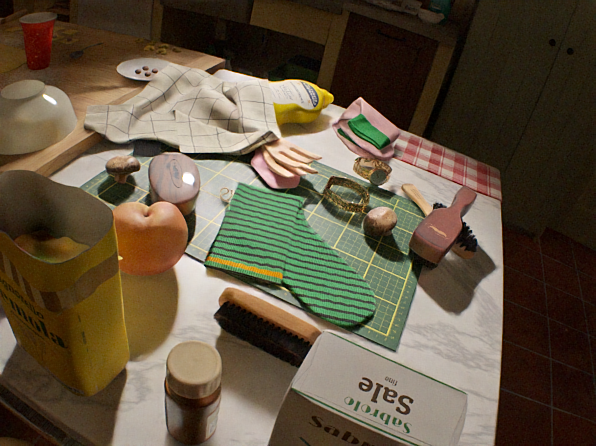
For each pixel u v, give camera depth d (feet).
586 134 6.074
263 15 6.594
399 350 1.530
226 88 2.741
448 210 1.945
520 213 7.305
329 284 1.681
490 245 2.141
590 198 7.352
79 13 7.689
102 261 0.940
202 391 0.943
